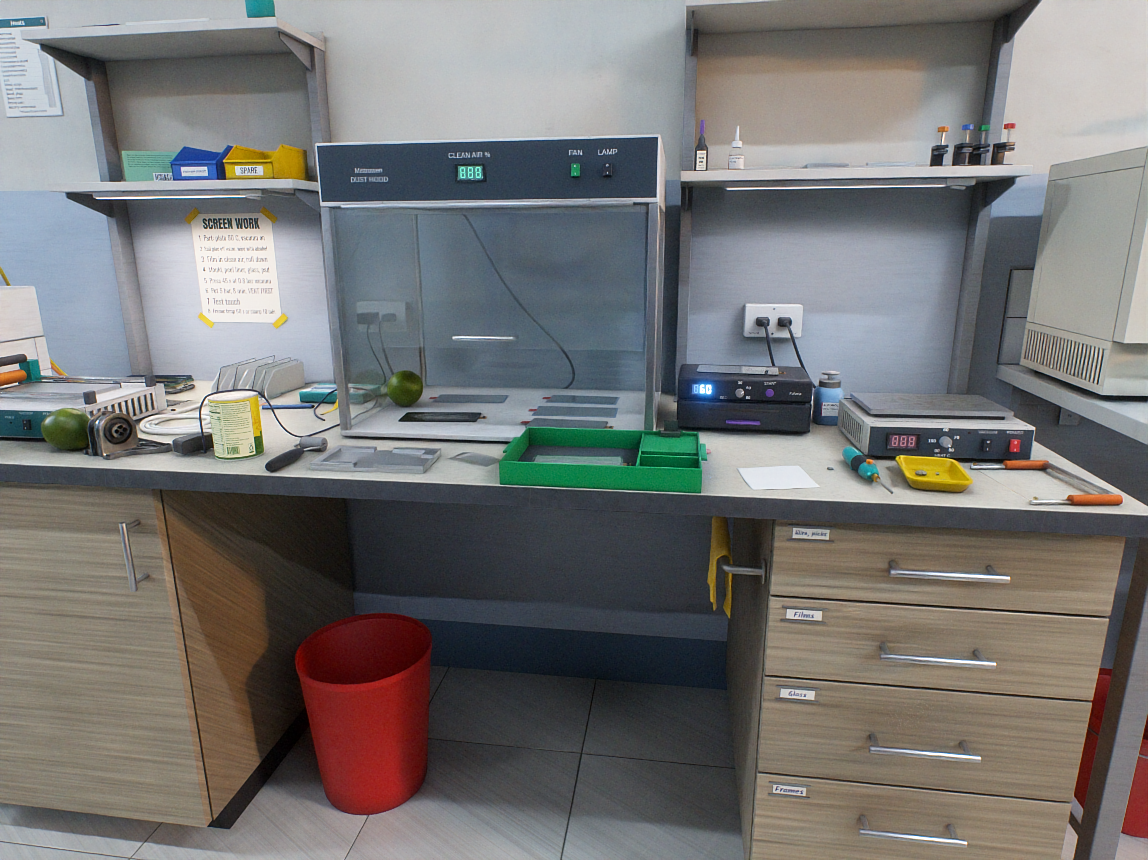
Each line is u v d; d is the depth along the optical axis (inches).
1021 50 55.52
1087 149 56.53
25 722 52.61
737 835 55.20
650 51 59.35
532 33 60.32
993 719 41.52
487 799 58.87
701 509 39.71
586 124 61.49
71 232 70.98
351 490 42.60
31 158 69.66
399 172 45.75
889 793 43.70
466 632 75.76
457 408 57.29
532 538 71.93
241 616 55.94
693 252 62.82
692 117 58.18
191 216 68.67
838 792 44.19
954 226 59.28
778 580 41.33
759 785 44.89
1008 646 40.31
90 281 72.01
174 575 48.37
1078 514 36.81
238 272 69.40
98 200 66.14
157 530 46.73
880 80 57.43
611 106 60.84
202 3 63.66
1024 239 58.76
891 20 54.71
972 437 44.32
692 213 62.03
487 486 41.25
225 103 65.57
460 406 57.97
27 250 72.17
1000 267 59.54
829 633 41.68
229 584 54.29
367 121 64.11
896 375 62.90
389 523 73.87
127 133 67.63
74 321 73.39
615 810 57.69
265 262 68.75
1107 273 46.71
